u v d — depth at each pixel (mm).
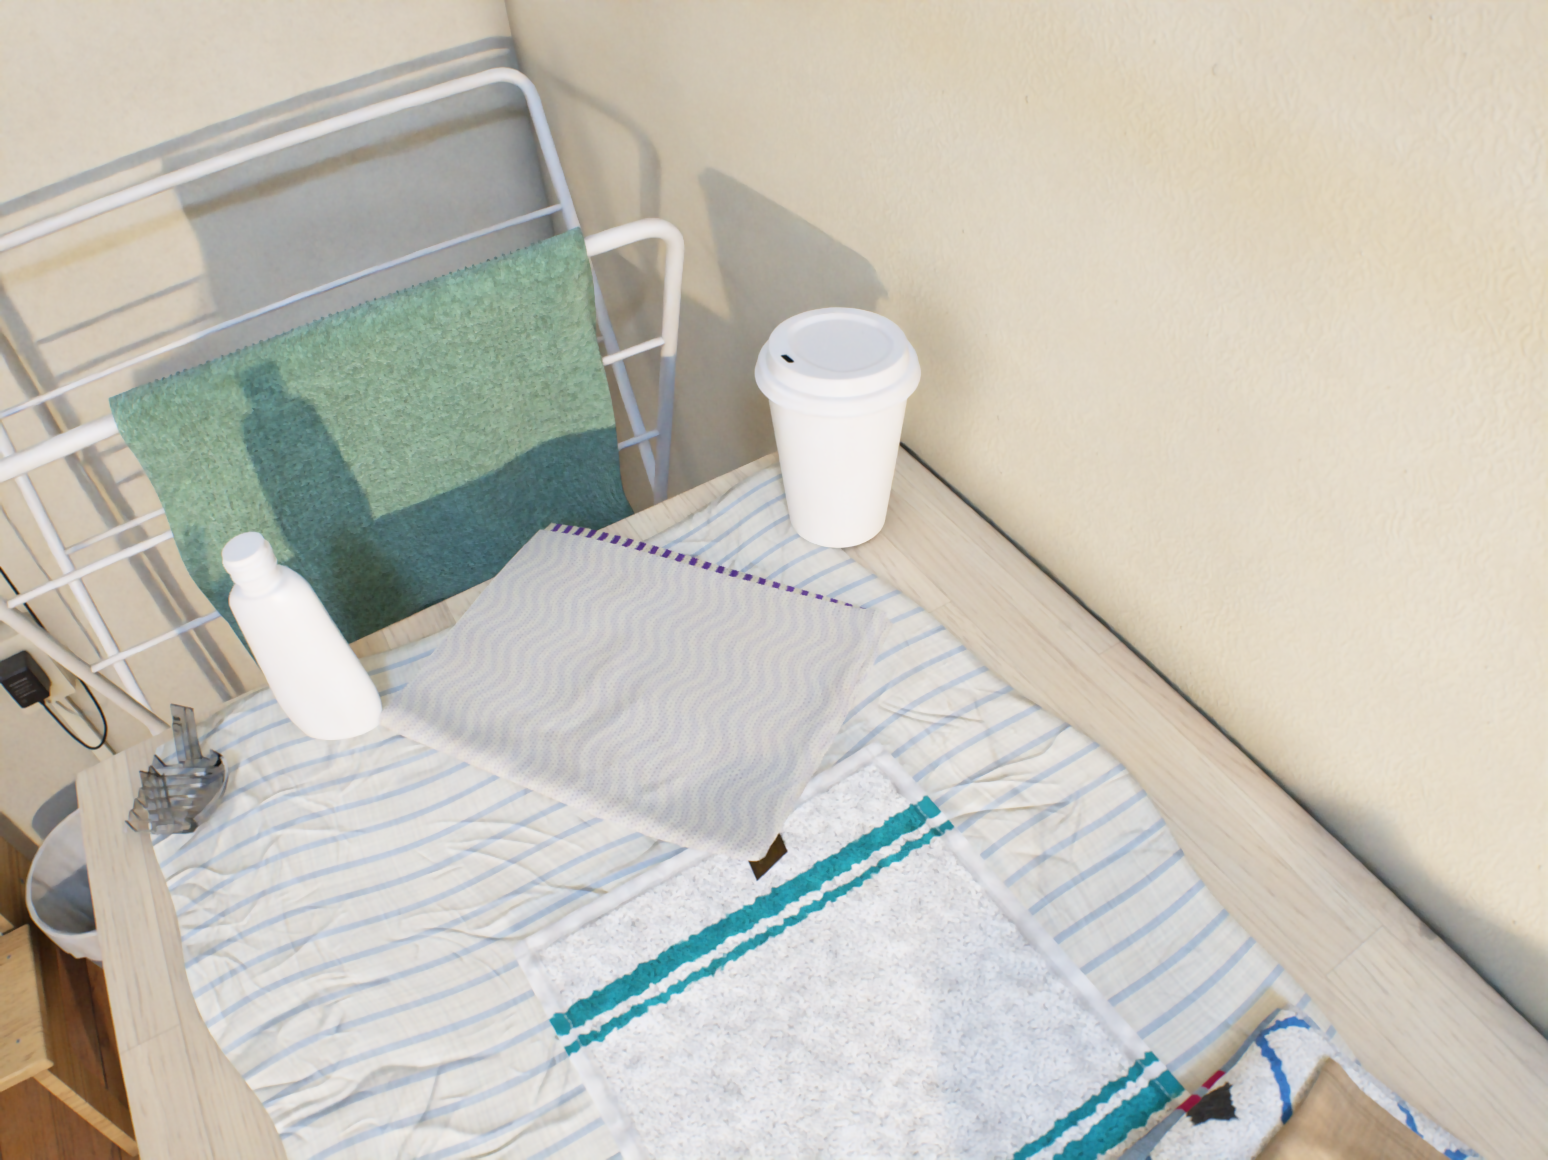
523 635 618
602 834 528
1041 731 553
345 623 772
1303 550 448
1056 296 522
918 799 526
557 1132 427
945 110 531
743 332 889
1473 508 362
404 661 616
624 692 585
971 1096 424
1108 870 495
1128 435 521
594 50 903
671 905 495
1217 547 497
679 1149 416
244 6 921
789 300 787
